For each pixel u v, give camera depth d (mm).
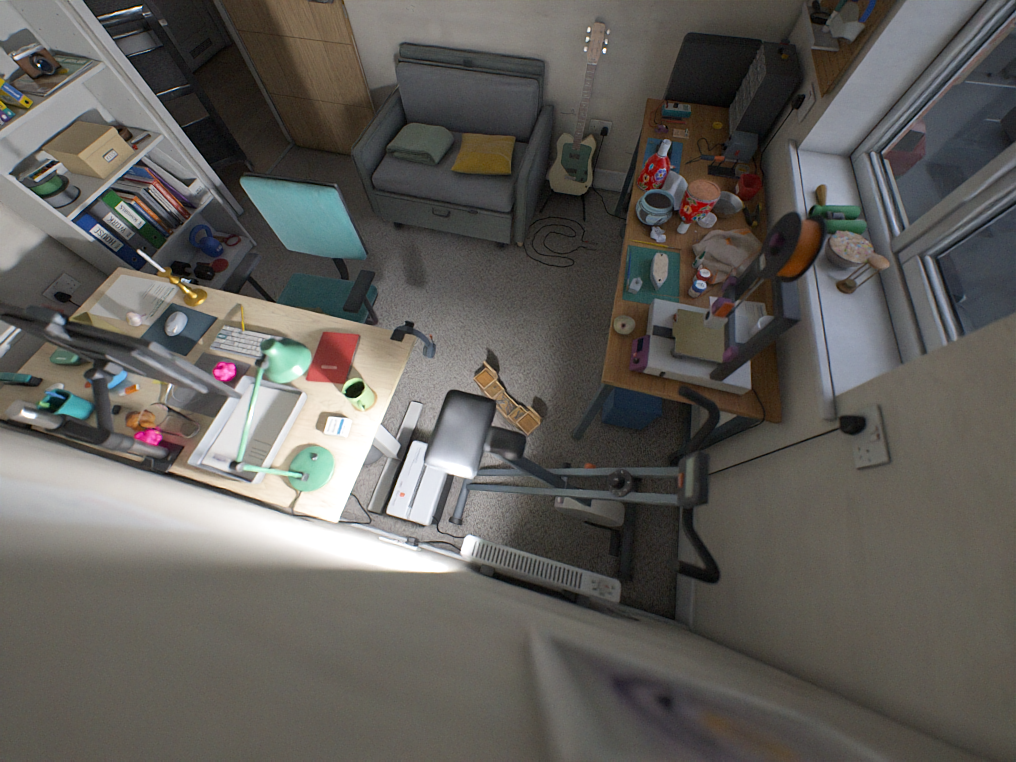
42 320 839
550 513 1817
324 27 2321
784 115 1742
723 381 1213
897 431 845
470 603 562
